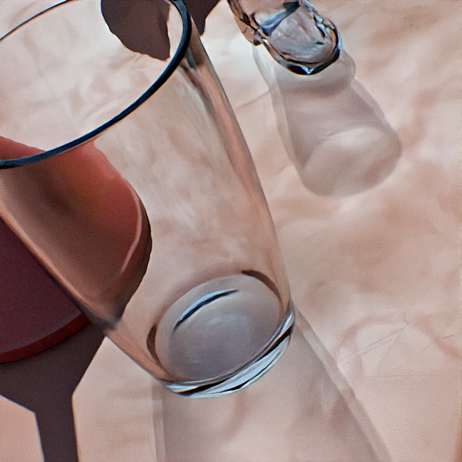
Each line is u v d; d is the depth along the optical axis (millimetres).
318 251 433
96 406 419
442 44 496
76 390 429
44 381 439
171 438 394
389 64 500
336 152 471
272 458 371
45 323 448
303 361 396
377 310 400
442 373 369
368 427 365
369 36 522
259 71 535
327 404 378
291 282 426
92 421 414
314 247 435
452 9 512
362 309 403
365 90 494
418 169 444
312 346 399
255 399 392
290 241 443
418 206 429
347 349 392
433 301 393
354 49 519
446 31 502
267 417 384
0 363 457
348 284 414
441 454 347
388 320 395
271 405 387
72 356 443
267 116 507
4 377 450
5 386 446
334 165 465
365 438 363
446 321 384
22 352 450
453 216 419
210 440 386
